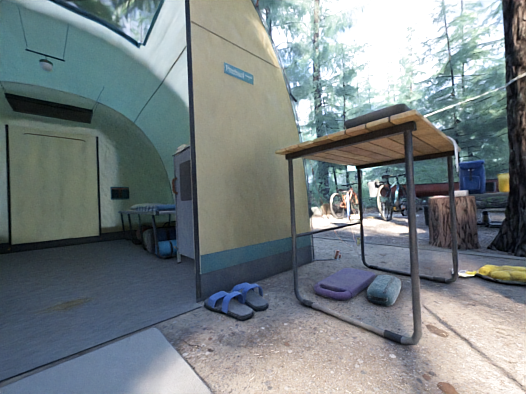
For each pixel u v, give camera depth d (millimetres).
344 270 1307
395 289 973
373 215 5569
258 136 1330
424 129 731
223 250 1143
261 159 1346
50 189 2761
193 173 1046
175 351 686
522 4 1567
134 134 3414
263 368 607
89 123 2909
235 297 1051
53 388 563
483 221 3164
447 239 1891
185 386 552
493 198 6470
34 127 2695
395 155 1168
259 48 1372
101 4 1632
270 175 1388
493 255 1589
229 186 1182
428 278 1188
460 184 3080
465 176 3022
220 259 1122
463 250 1796
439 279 1152
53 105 2372
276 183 1425
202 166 1080
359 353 649
